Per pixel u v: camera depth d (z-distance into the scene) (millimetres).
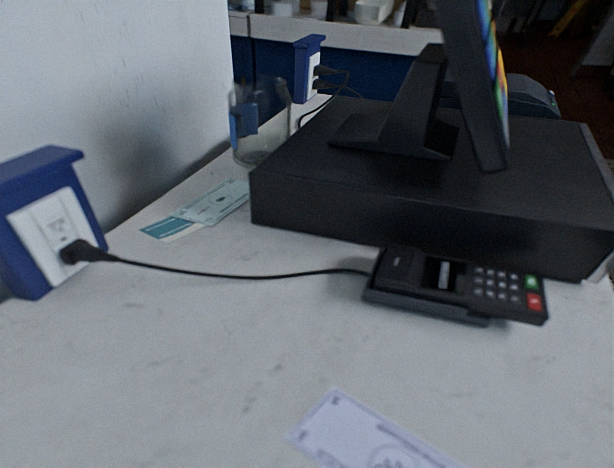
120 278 491
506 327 460
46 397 365
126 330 427
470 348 432
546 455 348
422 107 545
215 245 554
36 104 522
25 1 478
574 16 7203
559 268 514
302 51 980
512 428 364
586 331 463
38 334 419
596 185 549
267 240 570
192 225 589
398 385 390
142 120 724
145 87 699
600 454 353
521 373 411
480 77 416
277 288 490
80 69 575
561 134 701
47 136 549
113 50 632
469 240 518
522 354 430
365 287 463
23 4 476
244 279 489
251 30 2456
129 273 499
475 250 526
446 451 344
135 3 631
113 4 606
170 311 451
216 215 611
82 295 465
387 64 2432
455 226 508
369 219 535
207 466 324
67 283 480
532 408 381
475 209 484
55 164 408
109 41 622
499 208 489
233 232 582
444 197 504
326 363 405
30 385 374
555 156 624
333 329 442
